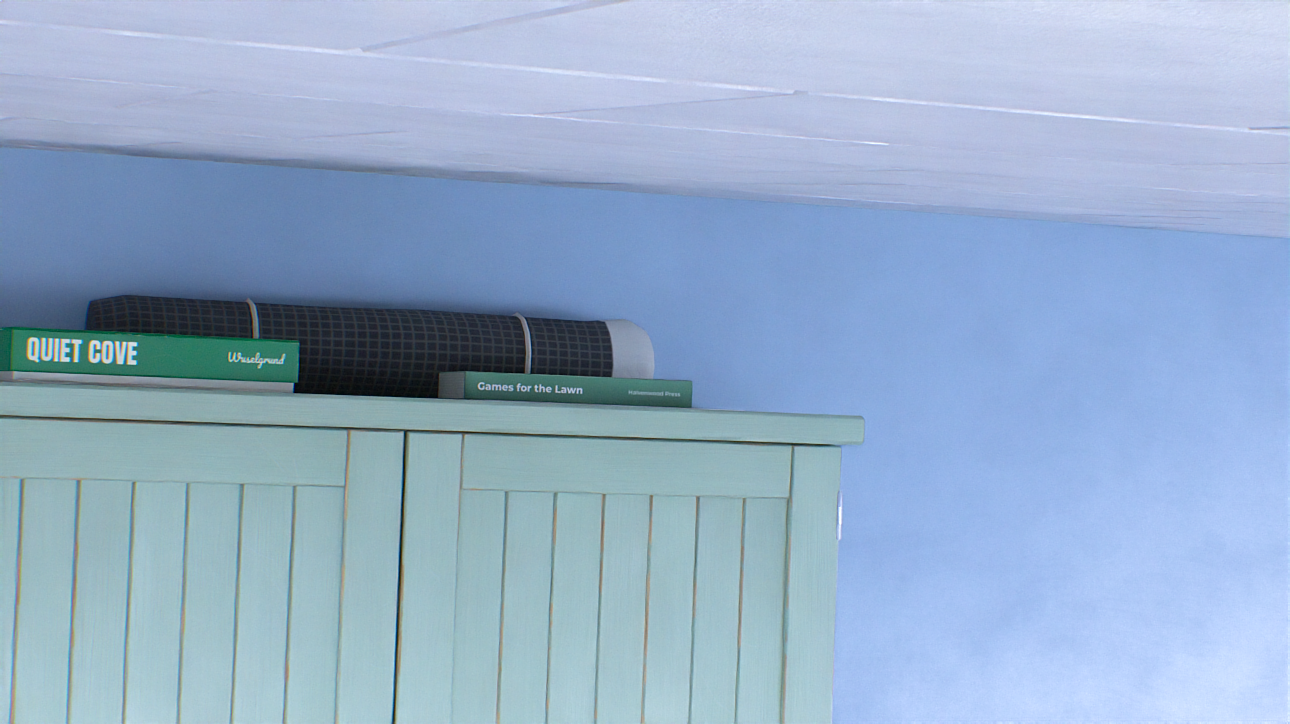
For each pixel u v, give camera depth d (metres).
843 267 3.041
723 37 0.643
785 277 3.015
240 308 2.698
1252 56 0.600
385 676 2.430
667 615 2.538
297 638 2.408
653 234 2.958
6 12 0.720
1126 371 3.174
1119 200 1.952
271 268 2.802
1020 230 3.124
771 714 2.576
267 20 0.685
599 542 2.513
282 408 2.377
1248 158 1.112
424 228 2.863
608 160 1.757
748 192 2.523
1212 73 0.659
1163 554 3.191
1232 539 3.226
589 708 2.509
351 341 2.717
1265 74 0.652
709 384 2.981
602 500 2.516
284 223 2.808
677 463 2.535
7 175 2.705
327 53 0.794
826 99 0.871
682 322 2.970
